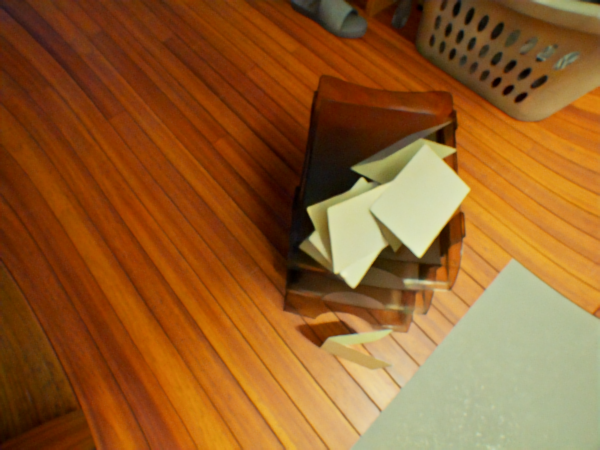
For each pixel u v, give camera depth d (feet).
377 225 1.553
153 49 3.214
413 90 3.042
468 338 2.070
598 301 2.211
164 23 3.409
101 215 2.397
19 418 1.857
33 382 1.915
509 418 1.897
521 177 2.634
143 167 2.593
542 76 2.739
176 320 2.081
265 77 3.074
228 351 2.007
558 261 2.321
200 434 1.814
